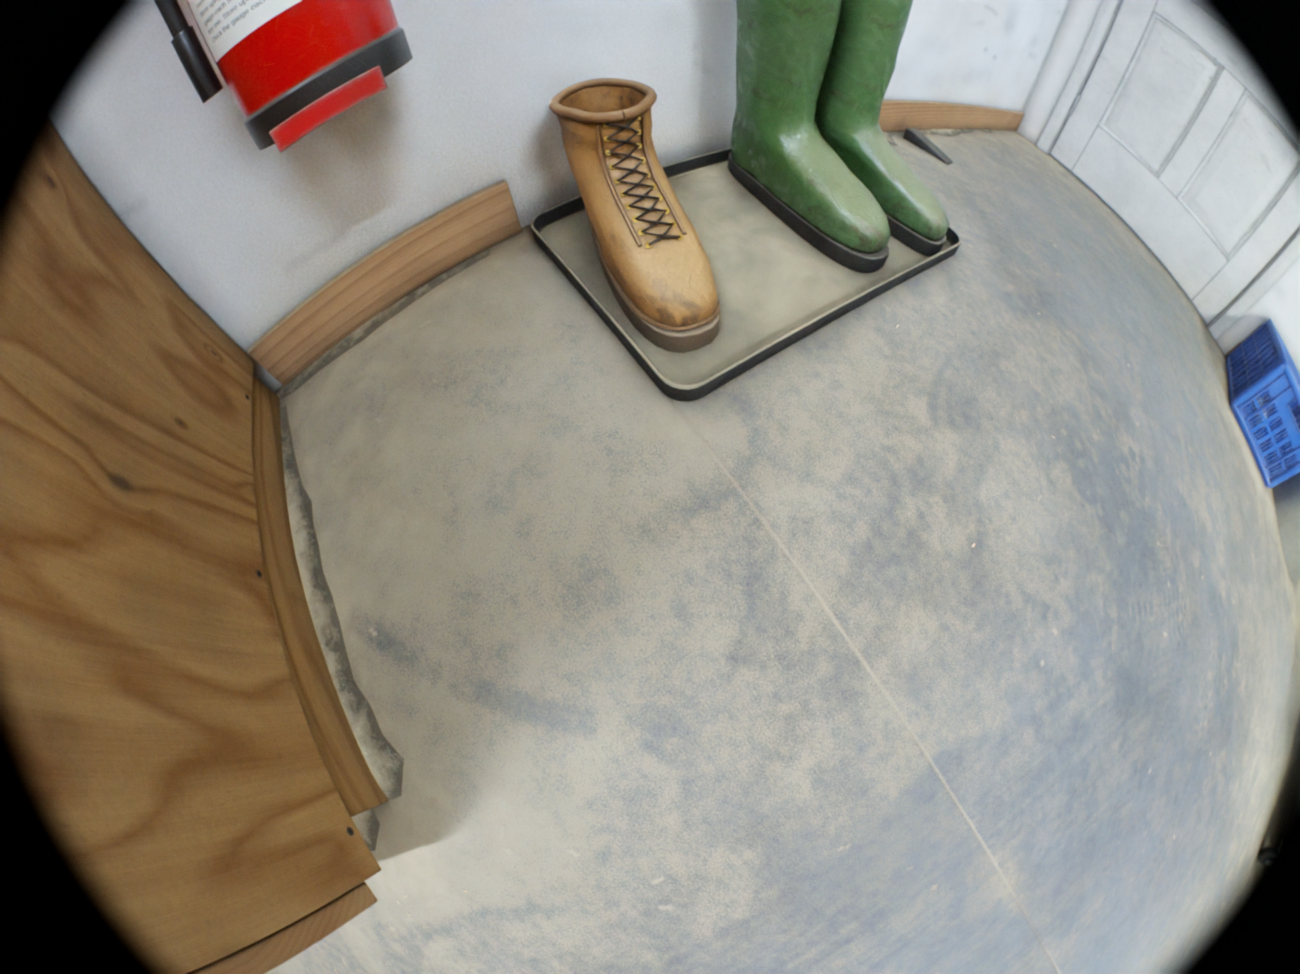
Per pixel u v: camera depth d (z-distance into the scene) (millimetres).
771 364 429
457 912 224
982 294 485
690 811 277
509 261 499
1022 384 426
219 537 230
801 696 312
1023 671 301
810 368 427
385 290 454
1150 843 162
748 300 457
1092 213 686
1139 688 267
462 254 491
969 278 497
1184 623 284
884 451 391
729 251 490
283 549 331
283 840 130
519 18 266
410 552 358
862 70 352
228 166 193
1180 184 420
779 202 498
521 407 413
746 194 544
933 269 499
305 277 365
